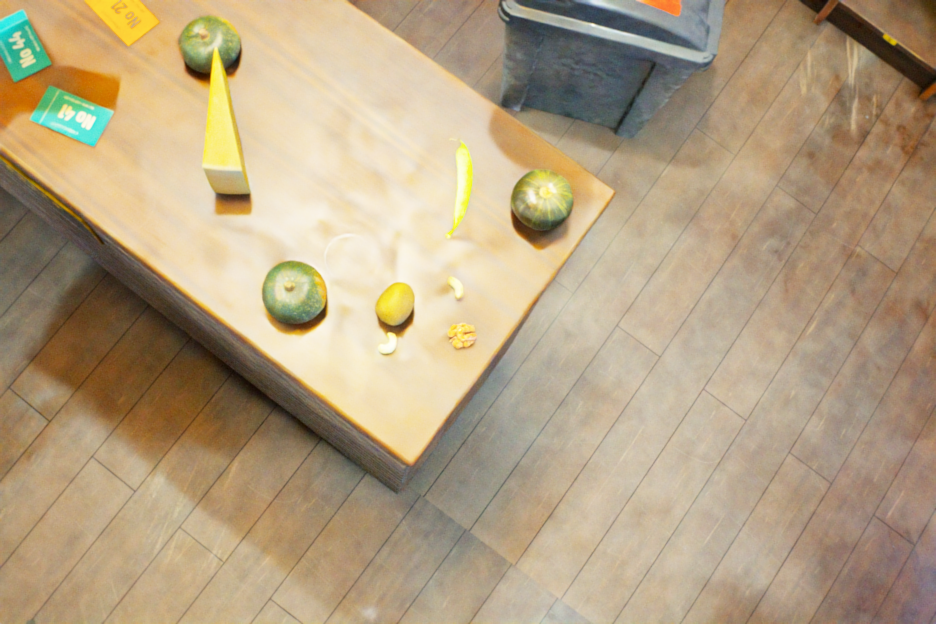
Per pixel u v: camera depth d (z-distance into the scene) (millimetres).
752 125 2219
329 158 1132
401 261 1107
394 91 1160
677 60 1756
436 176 1137
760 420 2041
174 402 1951
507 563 1924
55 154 1106
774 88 2250
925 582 1979
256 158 1124
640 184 2157
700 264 2120
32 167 1100
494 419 1996
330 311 1085
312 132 1138
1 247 2003
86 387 1944
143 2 1165
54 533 1866
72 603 1835
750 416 2041
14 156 1102
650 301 2089
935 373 2101
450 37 2212
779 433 2037
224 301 1078
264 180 1118
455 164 1142
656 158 2177
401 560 1909
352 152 1136
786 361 2079
